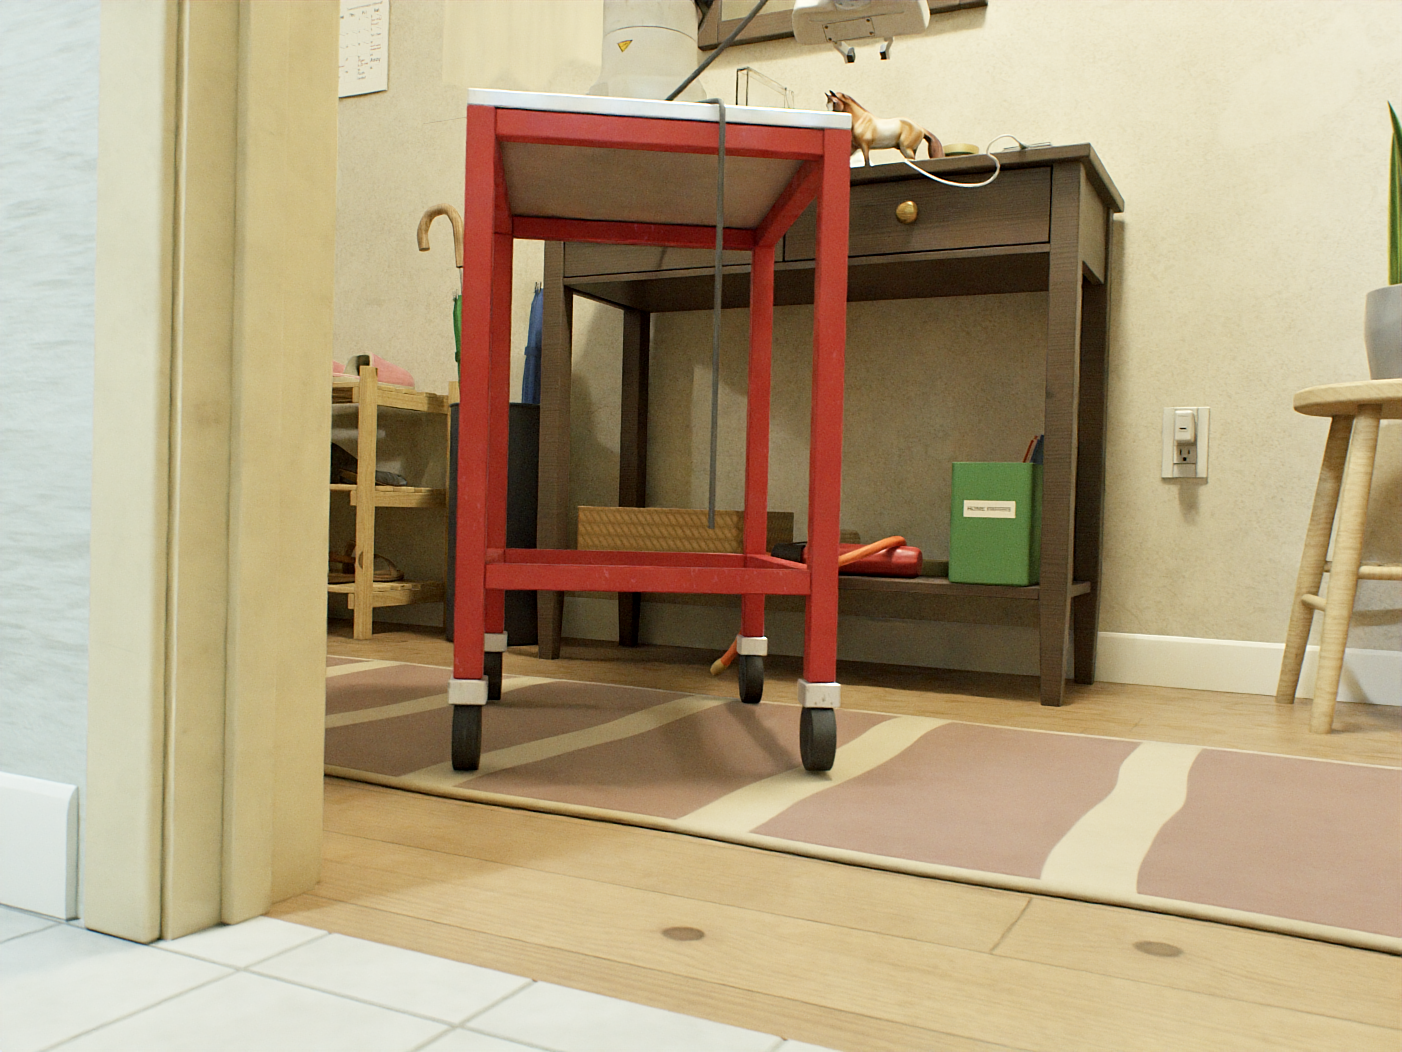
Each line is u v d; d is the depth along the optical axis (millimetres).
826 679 1226
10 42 796
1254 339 1948
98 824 742
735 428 2354
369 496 2374
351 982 679
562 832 1004
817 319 1224
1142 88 2022
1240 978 721
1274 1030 648
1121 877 894
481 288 1177
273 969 694
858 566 1947
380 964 706
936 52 2176
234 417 759
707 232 1642
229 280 757
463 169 2640
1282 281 1930
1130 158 2031
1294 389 1923
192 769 744
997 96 2128
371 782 1156
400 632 2528
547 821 1038
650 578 1204
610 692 1730
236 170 758
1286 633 1929
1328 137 1900
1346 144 1889
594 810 1051
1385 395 1568
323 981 679
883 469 2223
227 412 759
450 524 2377
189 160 728
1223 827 1064
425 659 2099
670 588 1206
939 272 1928
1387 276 1865
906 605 2204
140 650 725
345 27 2777
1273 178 1935
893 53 2211
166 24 718
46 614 783
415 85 2697
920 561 1935
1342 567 1598
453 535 2364
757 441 1655
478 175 1175
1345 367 1891
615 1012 648
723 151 1173
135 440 727
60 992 654
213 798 759
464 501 1179
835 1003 668
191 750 743
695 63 1399
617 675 1963
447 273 2660
